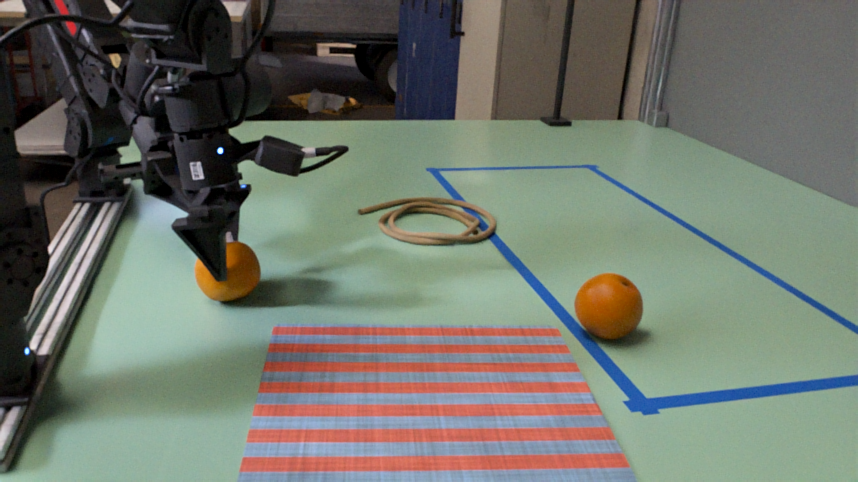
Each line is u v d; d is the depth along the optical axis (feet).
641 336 2.370
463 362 2.151
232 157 2.294
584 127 5.480
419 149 4.579
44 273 1.769
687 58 5.334
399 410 1.905
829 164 4.047
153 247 2.875
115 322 2.285
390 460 1.712
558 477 1.681
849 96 3.879
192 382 1.990
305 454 1.716
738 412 1.977
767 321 2.516
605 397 2.020
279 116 17.266
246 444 1.740
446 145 4.715
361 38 18.970
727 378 2.144
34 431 1.748
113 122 3.031
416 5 12.213
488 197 3.706
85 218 3.071
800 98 4.239
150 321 2.303
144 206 3.327
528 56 7.951
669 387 2.083
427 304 2.517
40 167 12.458
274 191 3.629
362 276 2.712
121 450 1.702
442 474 1.673
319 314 2.408
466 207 3.512
